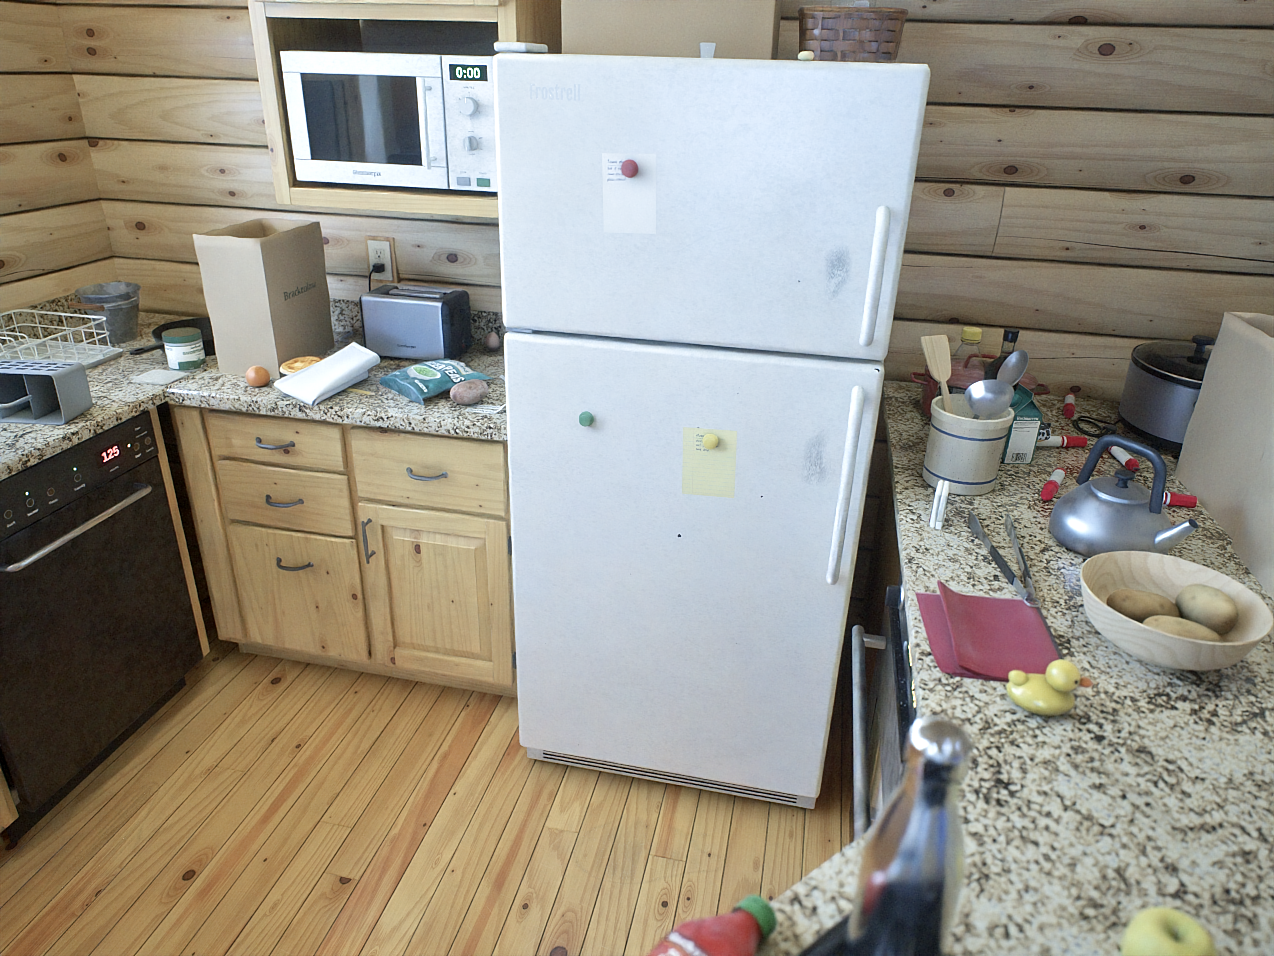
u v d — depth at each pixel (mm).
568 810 2176
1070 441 1997
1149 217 2134
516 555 1988
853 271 1575
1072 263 2234
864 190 1516
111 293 2581
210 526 2406
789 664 1953
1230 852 964
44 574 1930
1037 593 1440
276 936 1843
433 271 2596
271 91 1988
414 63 1907
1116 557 1388
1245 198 2094
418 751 2348
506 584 2270
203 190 2641
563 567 1974
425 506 2249
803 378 1676
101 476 2050
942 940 711
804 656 1935
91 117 2620
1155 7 1964
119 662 2180
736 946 790
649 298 1676
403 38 2331
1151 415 1990
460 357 2505
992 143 2136
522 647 2095
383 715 2472
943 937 710
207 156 2598
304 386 2145
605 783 2261
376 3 1843
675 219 1604
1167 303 2201
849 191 1521
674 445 1792
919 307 2340
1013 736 1125
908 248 2295
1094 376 2312
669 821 2153
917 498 1751
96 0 2483
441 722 2454
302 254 2351
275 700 2519
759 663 1969
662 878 2001
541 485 1898
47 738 1989
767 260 1600
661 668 2033
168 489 2308
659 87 1518
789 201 1549
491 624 2335
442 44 2315
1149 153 2075
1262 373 1587
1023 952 847
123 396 2147
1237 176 2061
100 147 2663
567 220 1648
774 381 1691
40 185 2511
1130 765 1083
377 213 2567
